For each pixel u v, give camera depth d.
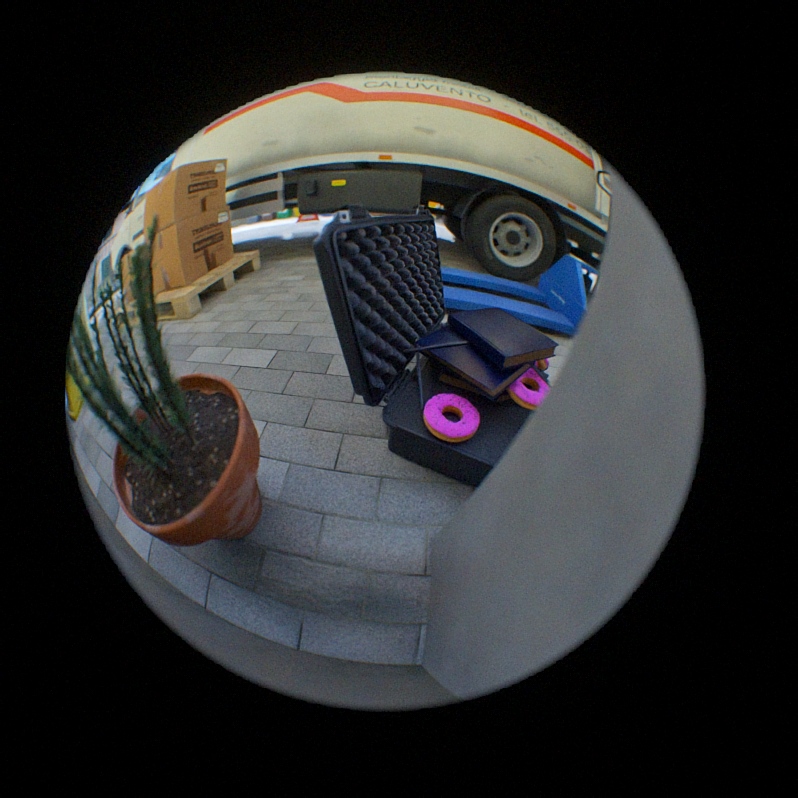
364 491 0.480
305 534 0.403
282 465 0.505
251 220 5.393
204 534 0.204
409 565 0.374
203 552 0.326
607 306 0.084
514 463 0.180
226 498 0.226
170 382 0.212
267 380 0.695
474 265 1.832
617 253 0.066
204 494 0.231
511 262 1.503
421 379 0.511
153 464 0.202
